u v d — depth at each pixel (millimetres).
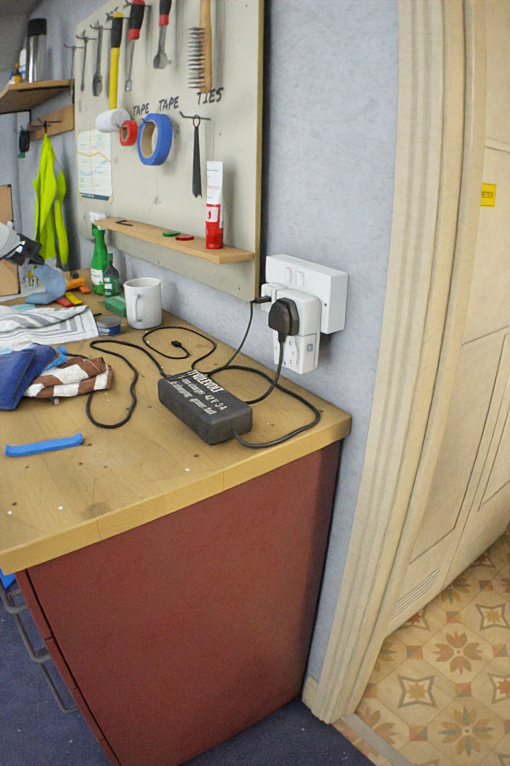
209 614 777
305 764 996
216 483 653
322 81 629
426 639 1338
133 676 728
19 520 544
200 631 782
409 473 736
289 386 862
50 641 597
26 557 516
